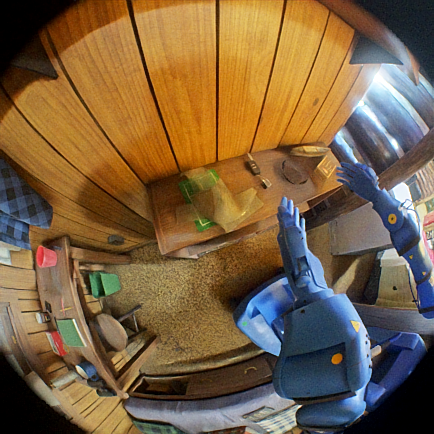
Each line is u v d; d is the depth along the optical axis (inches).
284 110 13.45
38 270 15.13
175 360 32.28
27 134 3.59
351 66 5.62
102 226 23.59
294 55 6.41
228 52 6.32
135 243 41.31
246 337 35.87
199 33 4.42
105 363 11.27
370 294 30.11
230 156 19.61
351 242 33.73
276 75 8.77
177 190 18.14
